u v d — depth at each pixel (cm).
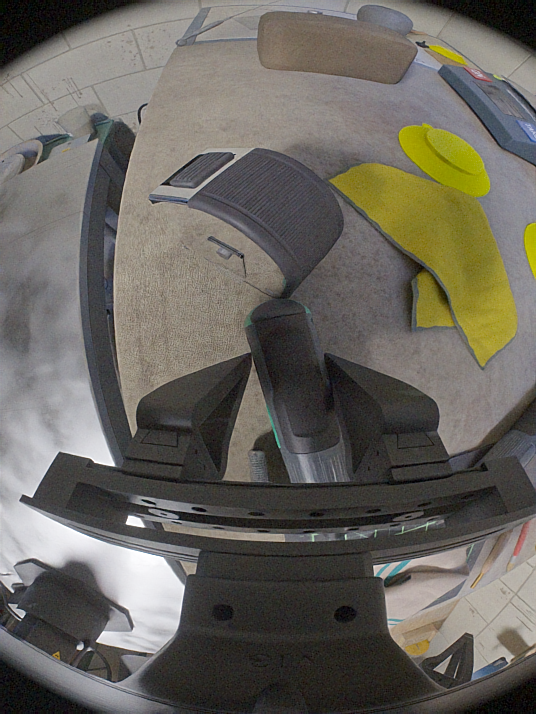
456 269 15.4
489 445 17.4
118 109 45.9
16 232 15.7
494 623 30.4
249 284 15.1
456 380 16.8
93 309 19.8
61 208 16.2
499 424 17.6
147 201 14.0
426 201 15.1
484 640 28.6
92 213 18.6
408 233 15.5
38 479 17.5
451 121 15.7
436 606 19.6
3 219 15.2
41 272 16.6
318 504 5.5
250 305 15.1
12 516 17.2
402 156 15.4
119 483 5.8
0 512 16.9
